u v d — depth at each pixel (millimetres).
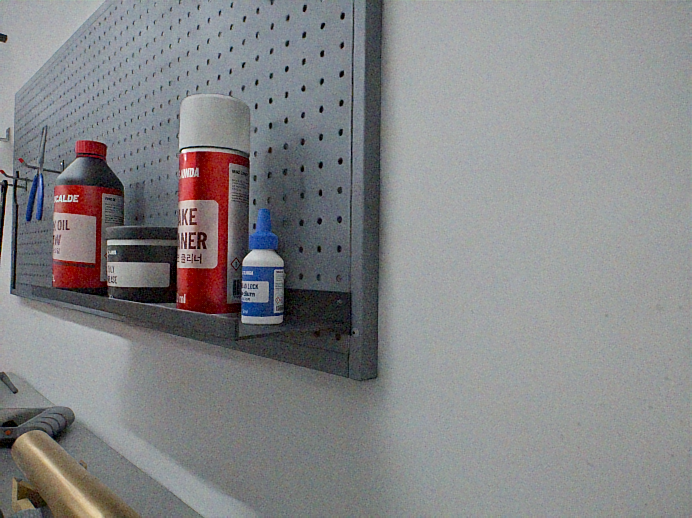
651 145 270
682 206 259
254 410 532
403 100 394
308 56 446
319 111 435
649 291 269
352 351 399
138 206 712
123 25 768
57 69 1026
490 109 340
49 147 1057
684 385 257
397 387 393
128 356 782
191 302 422
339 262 412
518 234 323
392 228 400
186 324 368
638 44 275
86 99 888
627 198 278
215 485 586
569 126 301
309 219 441
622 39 281
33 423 807
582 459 292
